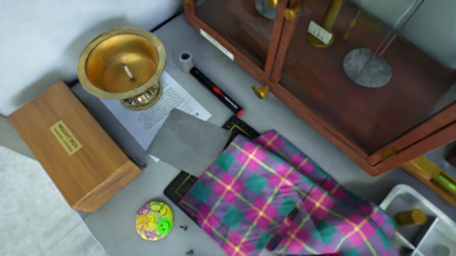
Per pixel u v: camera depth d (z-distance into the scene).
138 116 0.472
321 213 0.388
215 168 0.429
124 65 0.417
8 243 1.123
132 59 0.463
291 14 0.284
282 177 0.416
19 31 0.384
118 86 0.447
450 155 0.432
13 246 1.119
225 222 0.397
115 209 0.408
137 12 0.508
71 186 0.361
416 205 0.403
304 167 0.432
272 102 0.484
